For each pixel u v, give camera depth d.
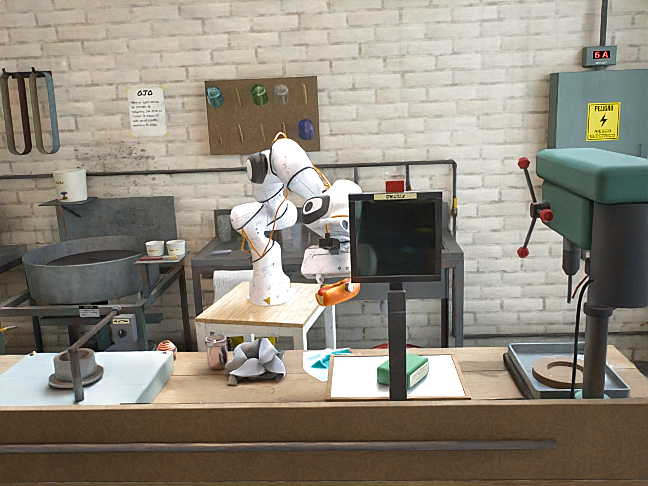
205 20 3.459
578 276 3.667
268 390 1.703
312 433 1.264
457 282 3.077
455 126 3.513
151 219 3.648
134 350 3.409
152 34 3.494
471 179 3.574
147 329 3.887
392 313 1.365
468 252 3.669
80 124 3.624
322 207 1.659
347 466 1.276
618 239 1.194
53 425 1.292
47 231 3.782
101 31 3.499
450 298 3.741
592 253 1.258
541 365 1.659
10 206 3.757
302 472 1.285
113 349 3.340
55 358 1.641
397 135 3.542
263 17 3.439
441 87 3.473
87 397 1.563
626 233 1.184
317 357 1.882
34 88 3.532
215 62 3.507
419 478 1.274
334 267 1.582
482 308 3.740
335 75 3.491
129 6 3.467
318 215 1.665
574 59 3.401
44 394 1.589
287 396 1.663
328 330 2.579
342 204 1.635
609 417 1.222
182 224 3.728
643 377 1.688
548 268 3.667
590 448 1.239
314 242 3.374
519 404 1.227
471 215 3.622
